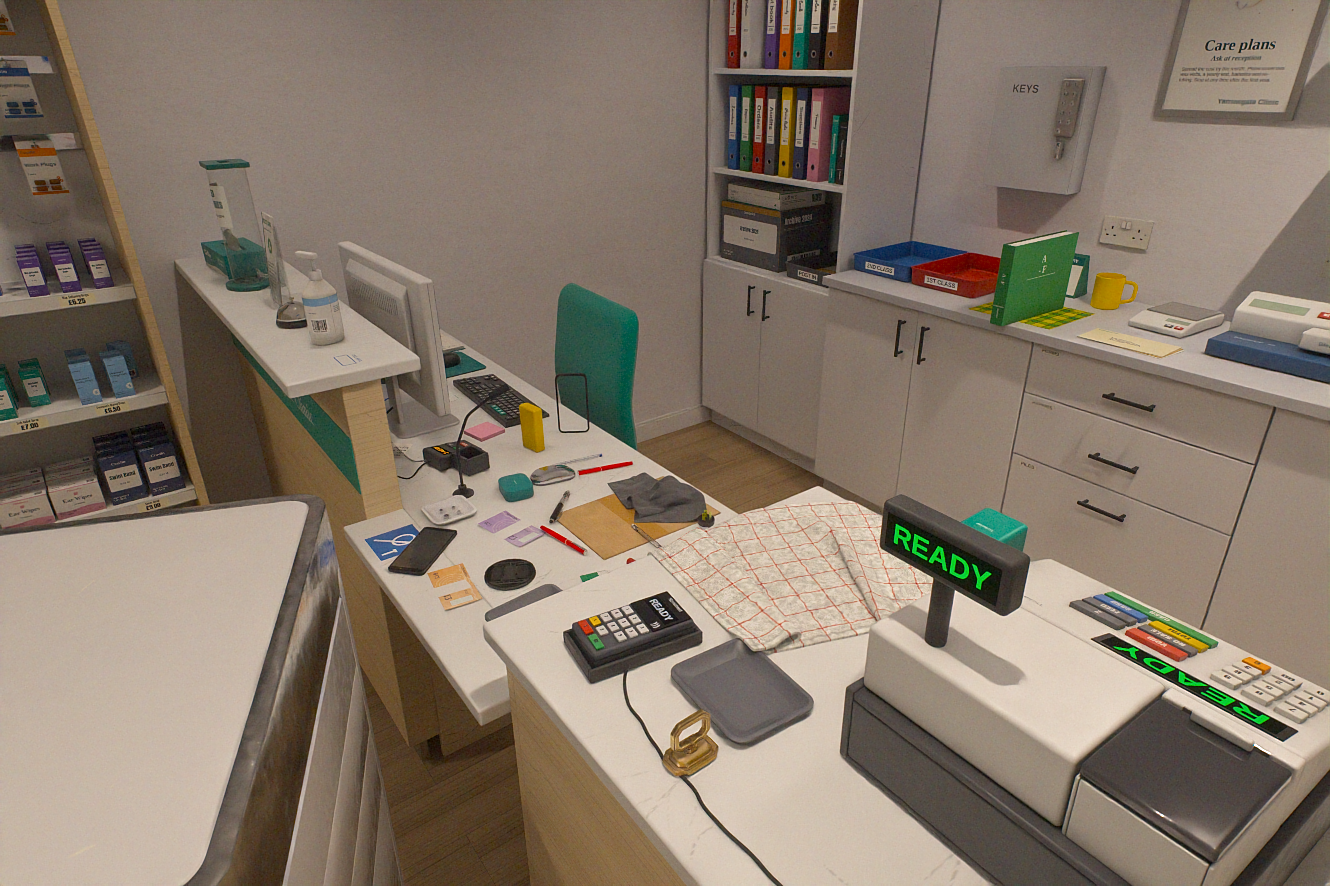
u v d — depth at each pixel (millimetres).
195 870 742
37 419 2198
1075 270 2648
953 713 824
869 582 1256
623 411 2322
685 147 3434
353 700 1375
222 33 2388
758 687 1072
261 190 2574
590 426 2204
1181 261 2491
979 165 2927
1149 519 2263
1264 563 2066
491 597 1525
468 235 3010
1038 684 808
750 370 3588
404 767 2119
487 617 1449
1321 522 1947
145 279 2478
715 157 3482
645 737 1001
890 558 1331
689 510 1775
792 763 963
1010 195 2863
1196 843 733
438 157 2853
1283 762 726
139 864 747
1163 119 2435
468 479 1942
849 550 1325
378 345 1774
